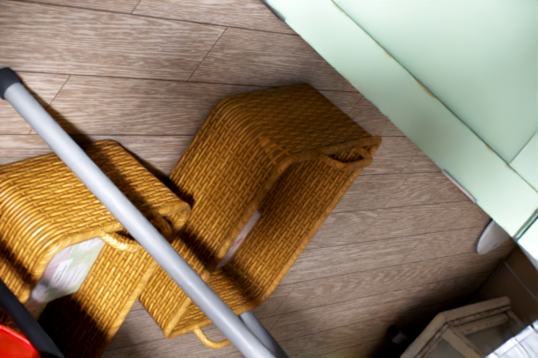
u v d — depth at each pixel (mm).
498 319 4542
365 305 3968
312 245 3318
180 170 2513
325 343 3962
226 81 2434
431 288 4329
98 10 2009
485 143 1713
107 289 2376
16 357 1652
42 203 2088
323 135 2519
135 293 2345
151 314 2586
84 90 2136
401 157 3312
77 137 2220
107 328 2394
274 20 2396
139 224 1898
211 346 2643
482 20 1716
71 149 1920
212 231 2488
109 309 2383
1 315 2111
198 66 2328
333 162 2450
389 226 3615
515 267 4714
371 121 3023
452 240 4112
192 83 2355
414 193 3566
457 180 1727
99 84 2153
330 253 3447
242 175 2442
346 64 1786
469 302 4771
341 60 1789
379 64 1767
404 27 1760
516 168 1696
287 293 3438
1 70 1942
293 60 2555
